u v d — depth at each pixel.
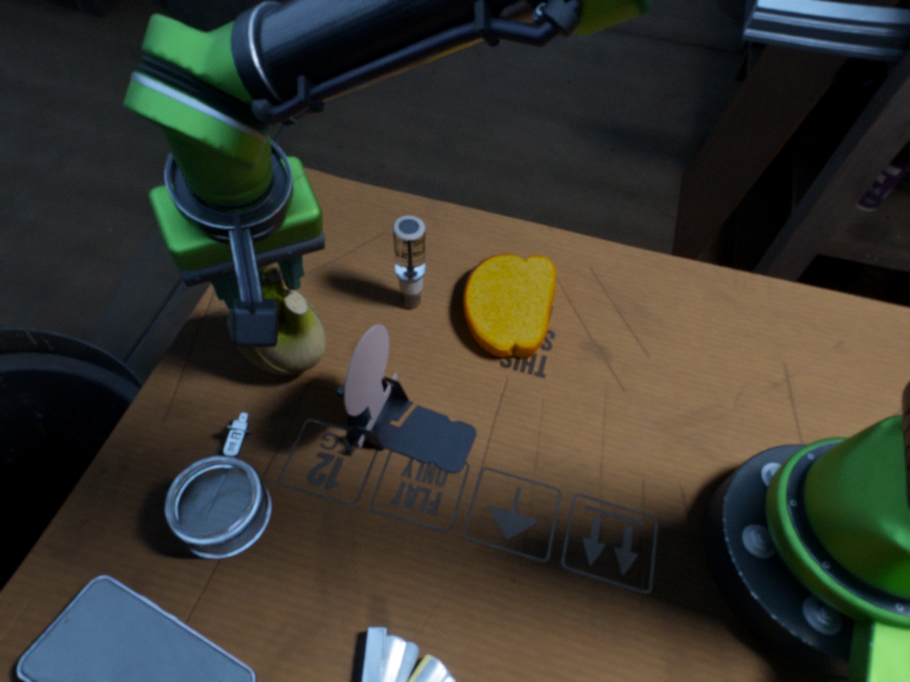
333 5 0.252
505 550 0.545
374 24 0.246
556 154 2.184
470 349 0.654
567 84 2.394
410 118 2.248
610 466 0.591
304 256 0.711
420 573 0.531
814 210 1.338
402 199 0.763
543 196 2.072
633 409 0.625
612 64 2.472
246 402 0.609
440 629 0.509
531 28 0.217
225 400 0.609
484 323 0.641
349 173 2.084
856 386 0.653
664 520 0.567
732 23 2.651
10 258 1.823
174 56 0.289
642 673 0.500
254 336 0.369
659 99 2.368
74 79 2.252
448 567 0.535
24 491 1.243
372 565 0.533
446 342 0.658
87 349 0.977
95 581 0.509
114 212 1.937
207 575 0.524
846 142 1.255
